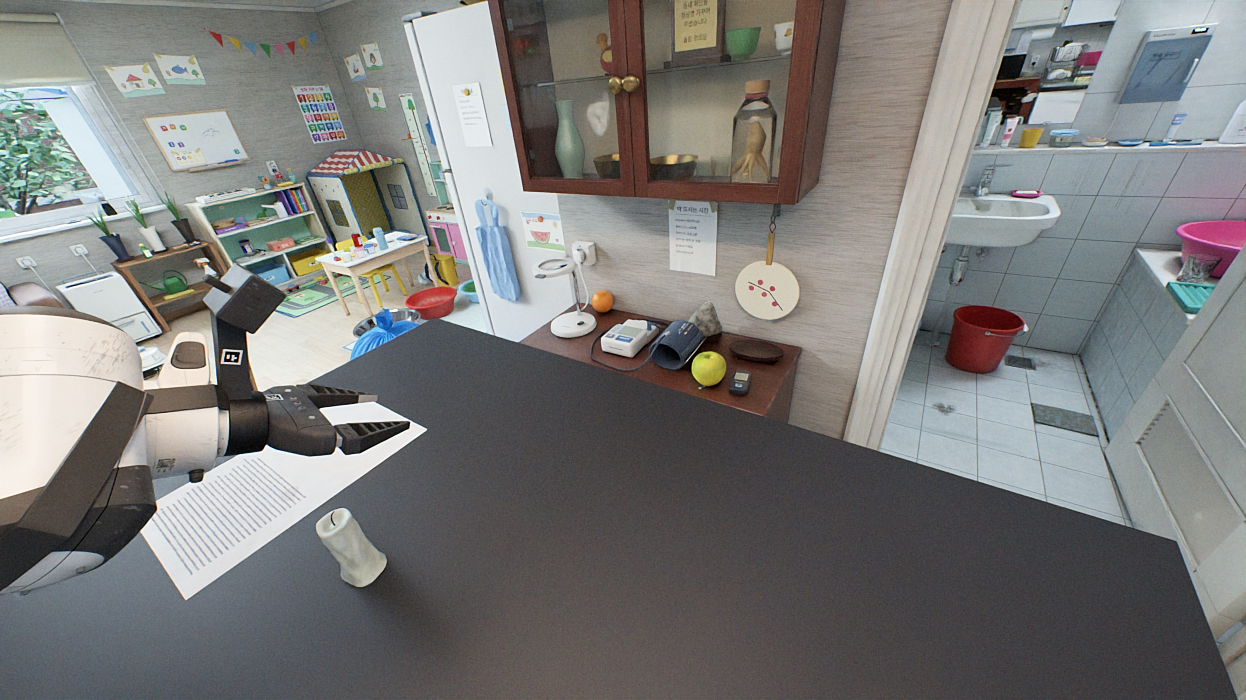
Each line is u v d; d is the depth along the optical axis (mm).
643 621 570
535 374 1080
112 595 680
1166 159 1901
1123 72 1920
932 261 1006
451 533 713
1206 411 1351
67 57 3275
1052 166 2089
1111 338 2090
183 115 3822
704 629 555
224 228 3995
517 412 961
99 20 3366
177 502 831
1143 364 1781
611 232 1453
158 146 3742
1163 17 1804
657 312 1509
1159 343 1716
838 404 1308
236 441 427
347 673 553
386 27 4033
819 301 1192
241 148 4180
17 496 249
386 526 737
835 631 540
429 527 727
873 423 1272
